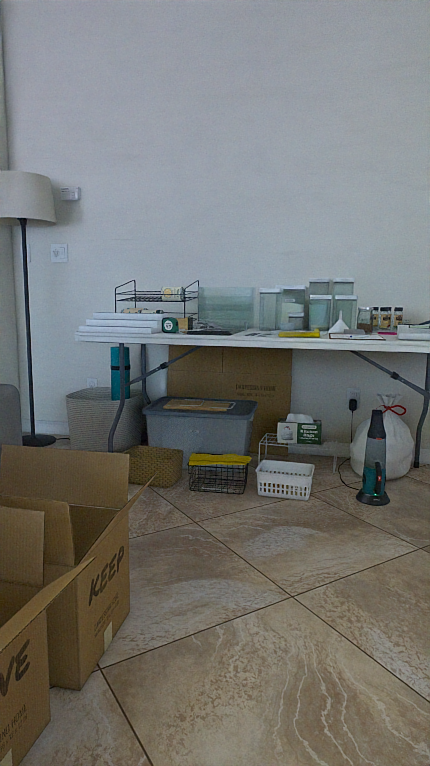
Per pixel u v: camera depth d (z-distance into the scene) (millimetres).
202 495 2373
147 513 2170
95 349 3249
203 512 2186
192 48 2836
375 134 2685
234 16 2760
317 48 2688
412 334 2102
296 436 2732
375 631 1416
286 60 2732
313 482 2557
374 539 1957
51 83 3055
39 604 894
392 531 2027
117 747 1043
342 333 2469
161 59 2884
